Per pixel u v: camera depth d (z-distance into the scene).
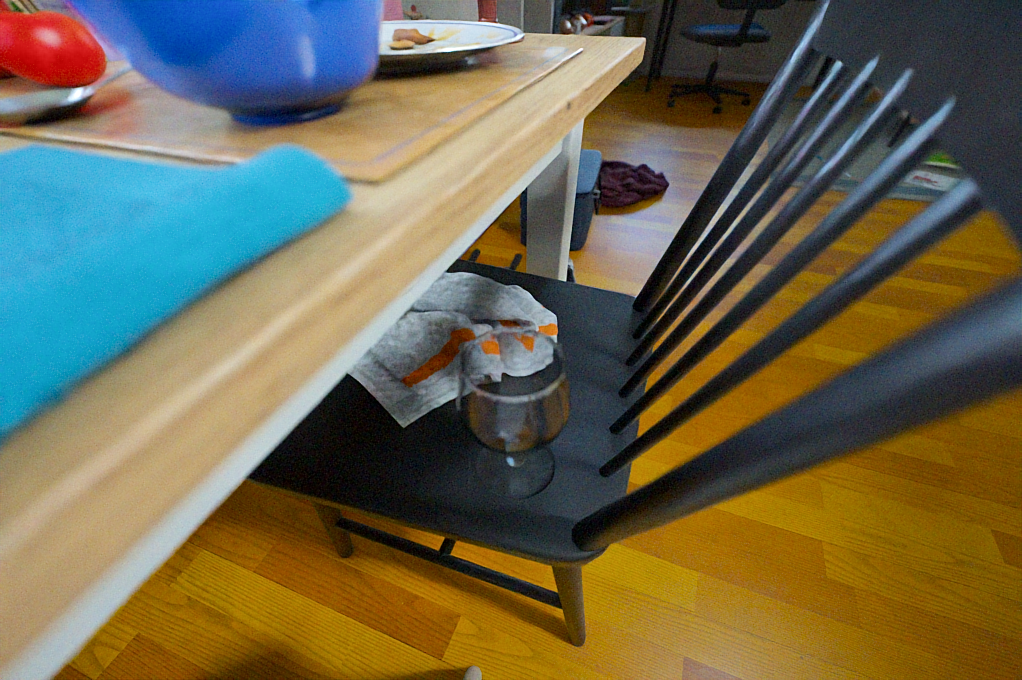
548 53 0.370
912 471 0.824
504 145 0.199
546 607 0.654
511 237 1.524
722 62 3.335
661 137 2.370
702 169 2.007
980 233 1.532
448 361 0.442
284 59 0.172
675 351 1.079
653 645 0.617
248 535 0.738
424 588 0.674
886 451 0.858
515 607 0.654
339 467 0.372
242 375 0.095
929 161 1.982
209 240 0.101
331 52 0.181
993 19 0.139
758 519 0.755
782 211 0.245
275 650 0.614
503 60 0.345
